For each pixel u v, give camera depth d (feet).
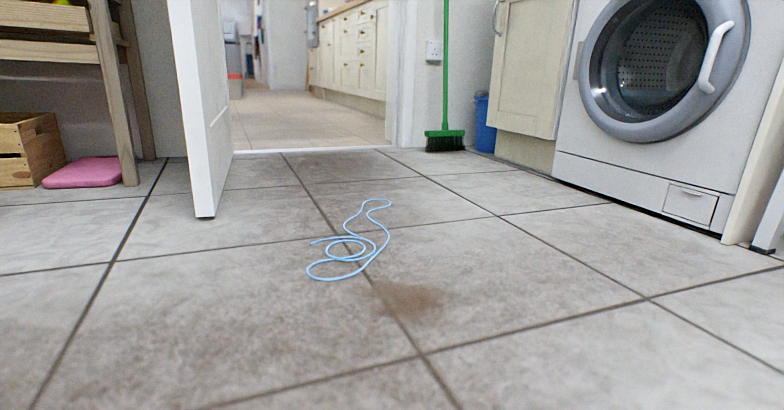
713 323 2.194
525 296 2.390
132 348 1.823
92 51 3.745
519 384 1.708
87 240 2.921
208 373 1.691
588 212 3.926
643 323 2.175
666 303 2.369
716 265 2.895
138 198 3.854
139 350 1.811
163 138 5.441
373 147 6.682
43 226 3.135
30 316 2.047
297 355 1.816
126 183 4.152
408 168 5.410
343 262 2.704
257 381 1.670
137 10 4.912
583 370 1.806
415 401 1.588
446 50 6.133
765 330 2.157
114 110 3.920
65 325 1.984
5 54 3.540
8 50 3.539
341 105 14.072
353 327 2.029
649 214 3.947
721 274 2.761
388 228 3.353
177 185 4.283
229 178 4.618
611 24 3.952
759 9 2.978
